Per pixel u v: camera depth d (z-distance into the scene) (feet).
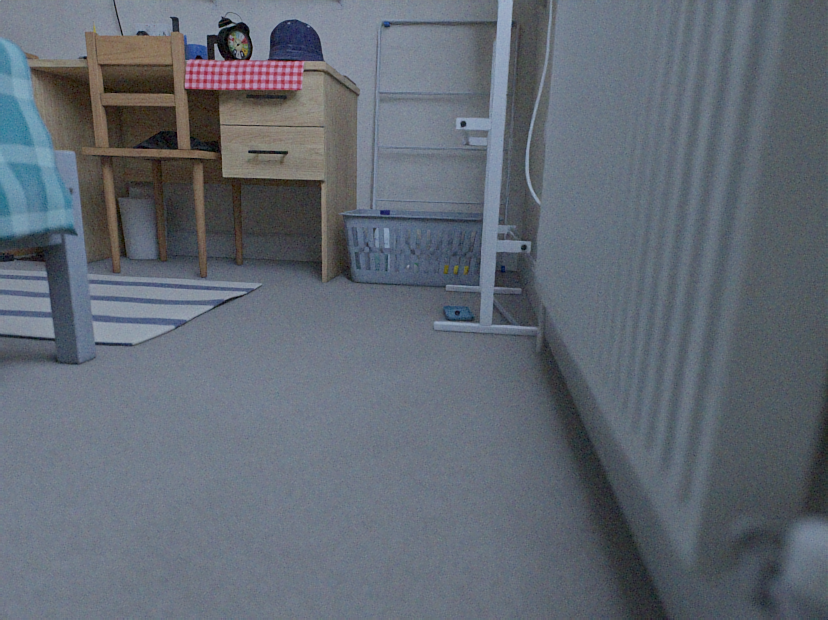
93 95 6.203
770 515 0.982
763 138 0.847
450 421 2.880
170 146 7.197
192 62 6.097
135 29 7.933
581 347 2.083
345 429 2.750
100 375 3.379
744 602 1.201
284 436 2.655
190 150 6.186
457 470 2.390
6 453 2.415
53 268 3.419
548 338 4.387
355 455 2.493
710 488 0.983
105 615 1.548
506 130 7.687
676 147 1.190
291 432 2.699
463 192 7.940
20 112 2.973
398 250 6.494
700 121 1.067
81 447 2.488
